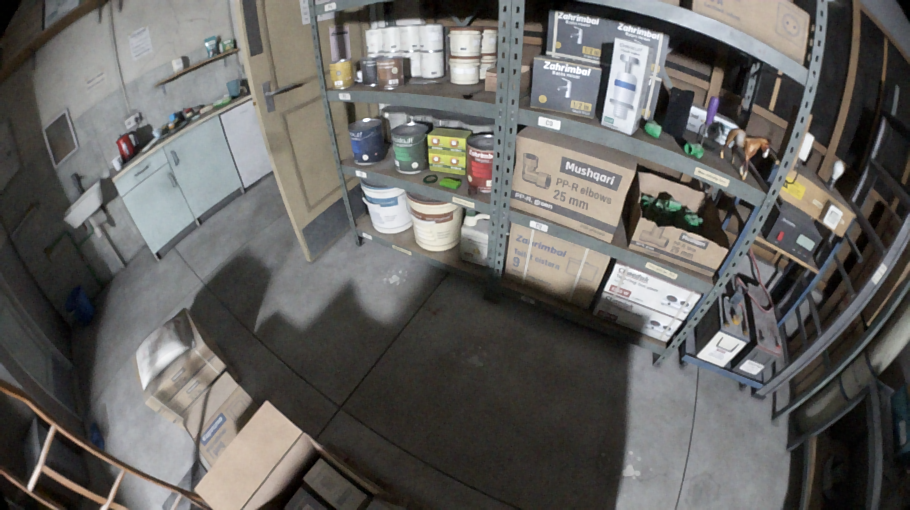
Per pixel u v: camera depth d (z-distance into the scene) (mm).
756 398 1061
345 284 1690
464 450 1079
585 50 875
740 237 951
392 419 1167
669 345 1212
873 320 495
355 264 1803
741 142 652
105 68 983
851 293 542
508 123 970
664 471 929
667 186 1180
